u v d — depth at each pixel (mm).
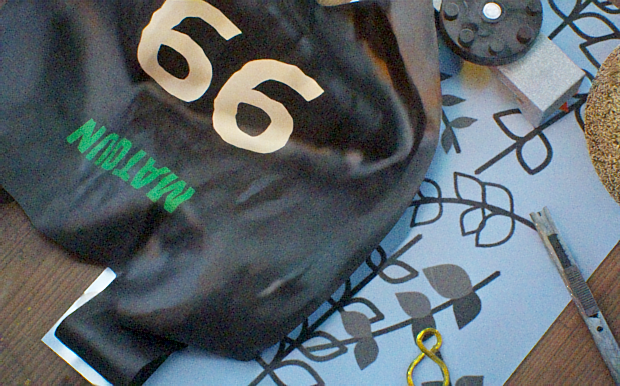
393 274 804
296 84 793
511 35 806
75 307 798
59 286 804
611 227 813
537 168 824
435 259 807
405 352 790
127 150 804
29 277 806
